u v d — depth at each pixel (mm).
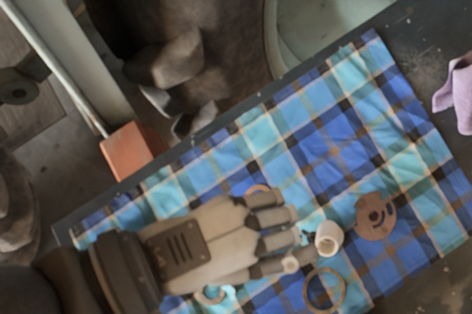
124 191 609
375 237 596
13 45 1544
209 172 613
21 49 1541
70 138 1489
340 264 592
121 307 329
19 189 1121
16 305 294
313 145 619
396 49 644
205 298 581
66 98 1512
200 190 608
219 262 356
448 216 603
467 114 594
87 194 1458
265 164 614
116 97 621
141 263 334
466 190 609
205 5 612
